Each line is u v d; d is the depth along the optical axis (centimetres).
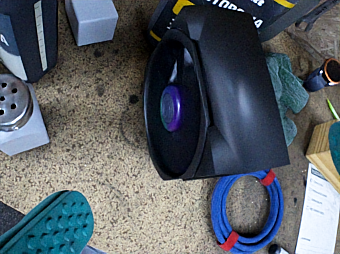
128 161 27.6
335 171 36.6
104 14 25.3
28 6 14.7
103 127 27.5
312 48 45.8
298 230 34.7
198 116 19.9
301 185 36.9
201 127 16.1
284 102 36.5
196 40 17.2
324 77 38.8
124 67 30.2
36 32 18.0
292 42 45.1
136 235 25.9
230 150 15.5
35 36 18.4
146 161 28.4
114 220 25.4
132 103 29.4
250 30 18.9
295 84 37.9
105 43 30.0
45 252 5.4
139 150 28.4
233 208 31.2
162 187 28.4
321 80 39.0
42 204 6.6
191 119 18.1
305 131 40.2
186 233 28.1
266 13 22.5
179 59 23.2
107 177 26.3
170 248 26.9
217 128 15.6
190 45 16.8
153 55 23.6
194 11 17.4
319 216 37.0
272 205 32.8
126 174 27.2
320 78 39.0
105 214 25.3
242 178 32.8
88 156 26.1
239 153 15.6
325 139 36.6
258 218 32.3
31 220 5.7
